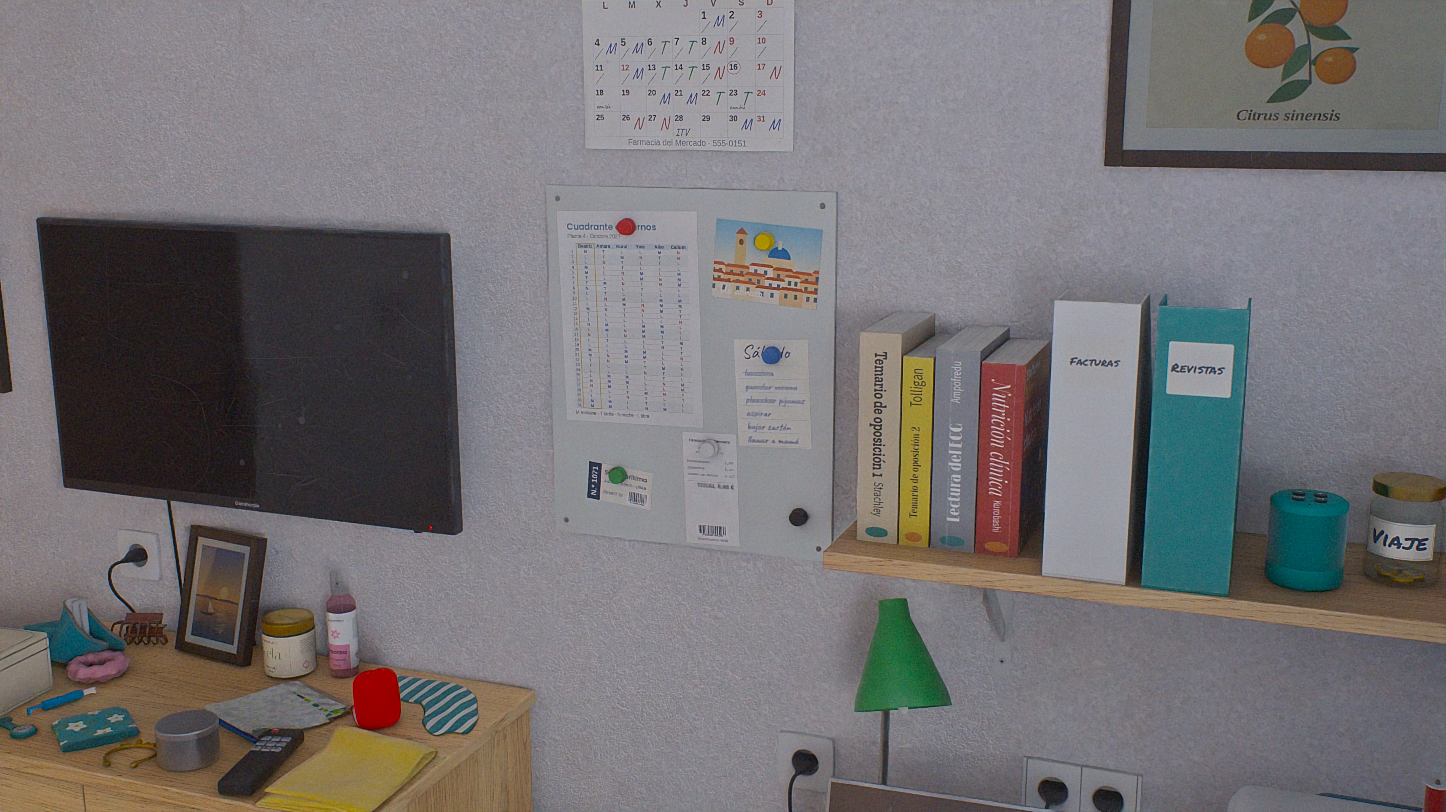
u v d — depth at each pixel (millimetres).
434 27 2086
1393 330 1711
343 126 2173
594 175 2041
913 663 1795
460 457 2215
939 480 1735
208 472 2282
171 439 2295
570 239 2062
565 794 2269
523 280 2115
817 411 1979
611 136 2013
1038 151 1816
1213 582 1590
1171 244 1781
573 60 2018
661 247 2014
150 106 2293
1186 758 1902
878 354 1731
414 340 2096
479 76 2075
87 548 2529
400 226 2172
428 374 2099
